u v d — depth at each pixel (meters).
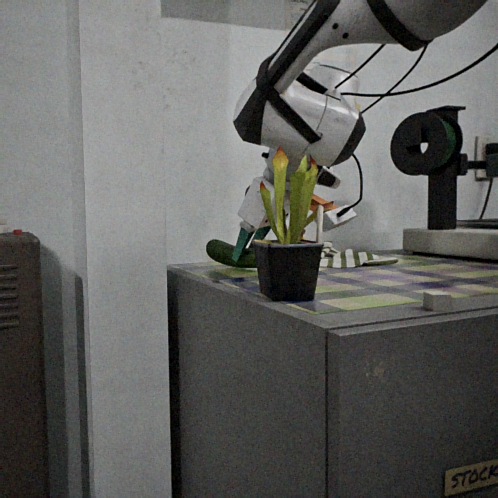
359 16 0.443
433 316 0.489
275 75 0.548
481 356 0.487
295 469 0.501
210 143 0.975
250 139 0.633
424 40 0.438
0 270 0.691
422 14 0.409
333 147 0.594
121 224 0.767
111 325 0.771
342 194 1.091
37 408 0.719
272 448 0.544
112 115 0.753
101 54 0.742
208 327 0.706
